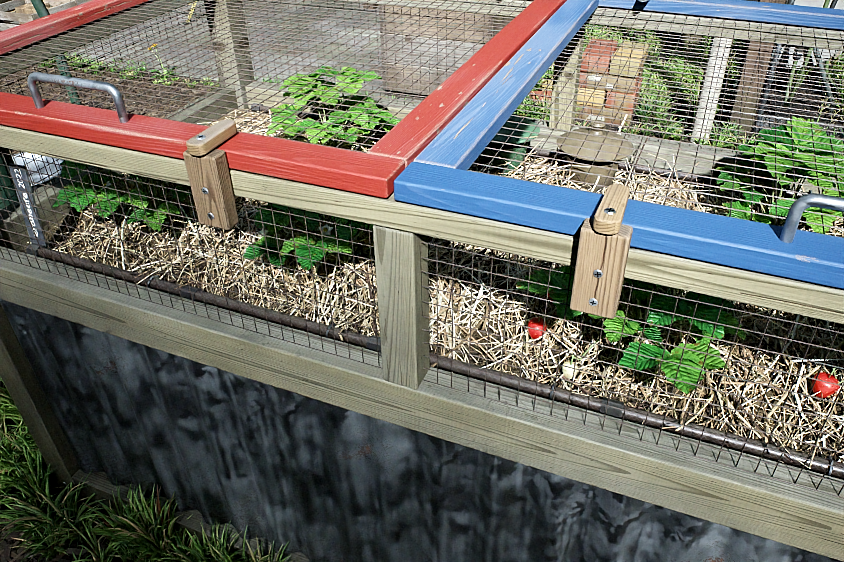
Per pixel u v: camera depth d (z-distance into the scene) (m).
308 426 0.960
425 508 0.957
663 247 0.555
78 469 1.354
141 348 1.029
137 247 1.111
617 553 0.830
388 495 0.954
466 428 0.777
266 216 0.912
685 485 0.692
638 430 0.722
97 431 1.228
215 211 0.709
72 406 1.235
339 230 0.929
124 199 1.026
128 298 0.927
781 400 0.776
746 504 0.674
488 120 0.732
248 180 0.697
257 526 1.203
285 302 1.003
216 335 0.870
